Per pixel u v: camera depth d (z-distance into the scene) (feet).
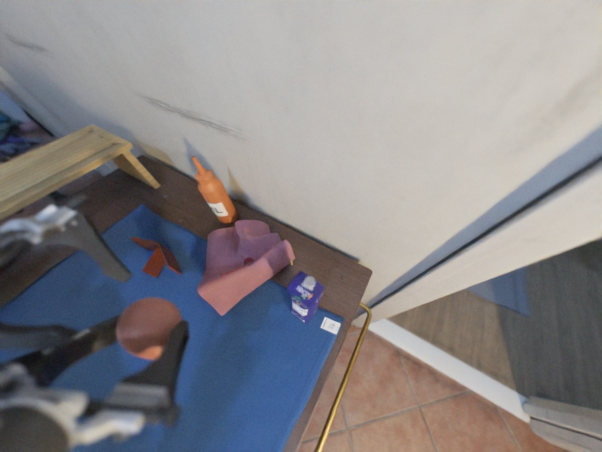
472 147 0.659
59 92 2.361
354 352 1.438
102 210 1.816
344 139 0.882
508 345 3.390
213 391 1.104
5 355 1.186
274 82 0.848
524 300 3.777
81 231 0.650
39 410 0.412
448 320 3.602
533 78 0.487
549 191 0.629
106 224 1.730
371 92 0.689
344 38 0.616
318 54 0.685
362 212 1.191
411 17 0.514
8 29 1.784
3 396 0.477
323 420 2.846
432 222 0.978
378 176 0.937
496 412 2.910
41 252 1.574
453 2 0.464
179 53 0.993
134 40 1.084
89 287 1.421
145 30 0.993
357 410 2.909
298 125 0.952
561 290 3.927
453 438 2.756
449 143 0.685
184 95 1.219
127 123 2.011
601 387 3.083
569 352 3.340
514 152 0.613
